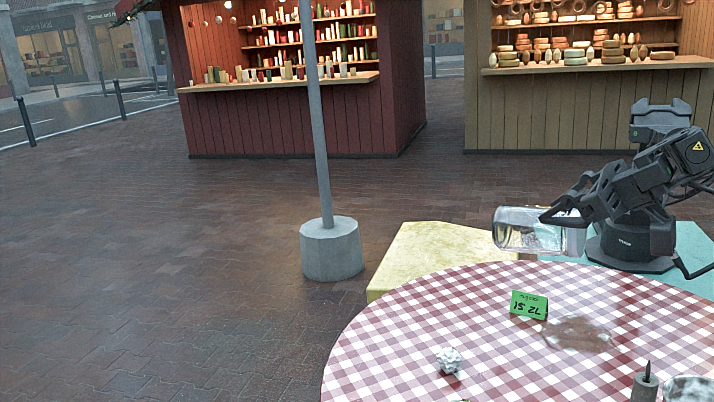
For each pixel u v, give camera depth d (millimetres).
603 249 1143
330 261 3105
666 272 1046
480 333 788
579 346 733
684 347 706
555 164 5127
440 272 992
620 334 751
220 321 2805
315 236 3102
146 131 9348
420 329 813
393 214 4163
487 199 4311
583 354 716
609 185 632
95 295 3220
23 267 3750
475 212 4048
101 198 5345
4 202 5544
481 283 937
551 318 809
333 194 4795
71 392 2301
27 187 6104
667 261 1073
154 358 2515
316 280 3173
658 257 1093
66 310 3058
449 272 989
